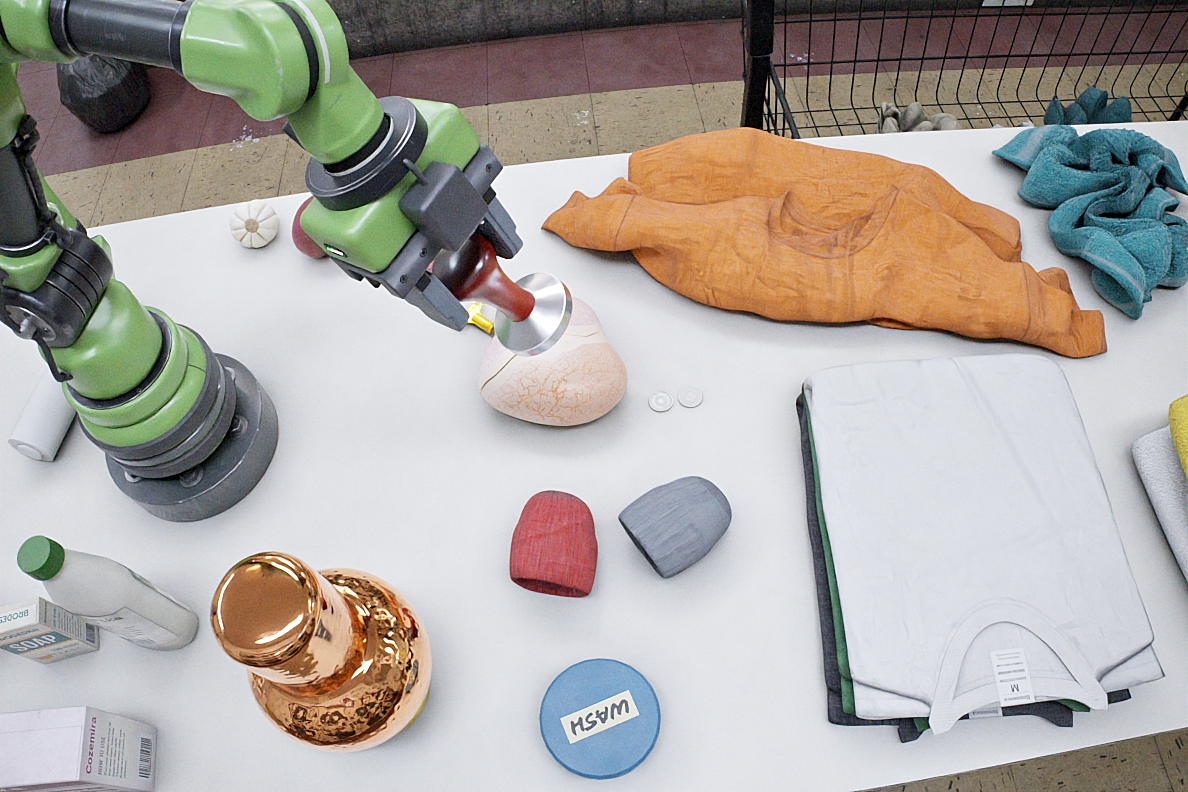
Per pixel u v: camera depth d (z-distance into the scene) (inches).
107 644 28.25
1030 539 26.64
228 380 30.05
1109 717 25.04
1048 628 25.13
